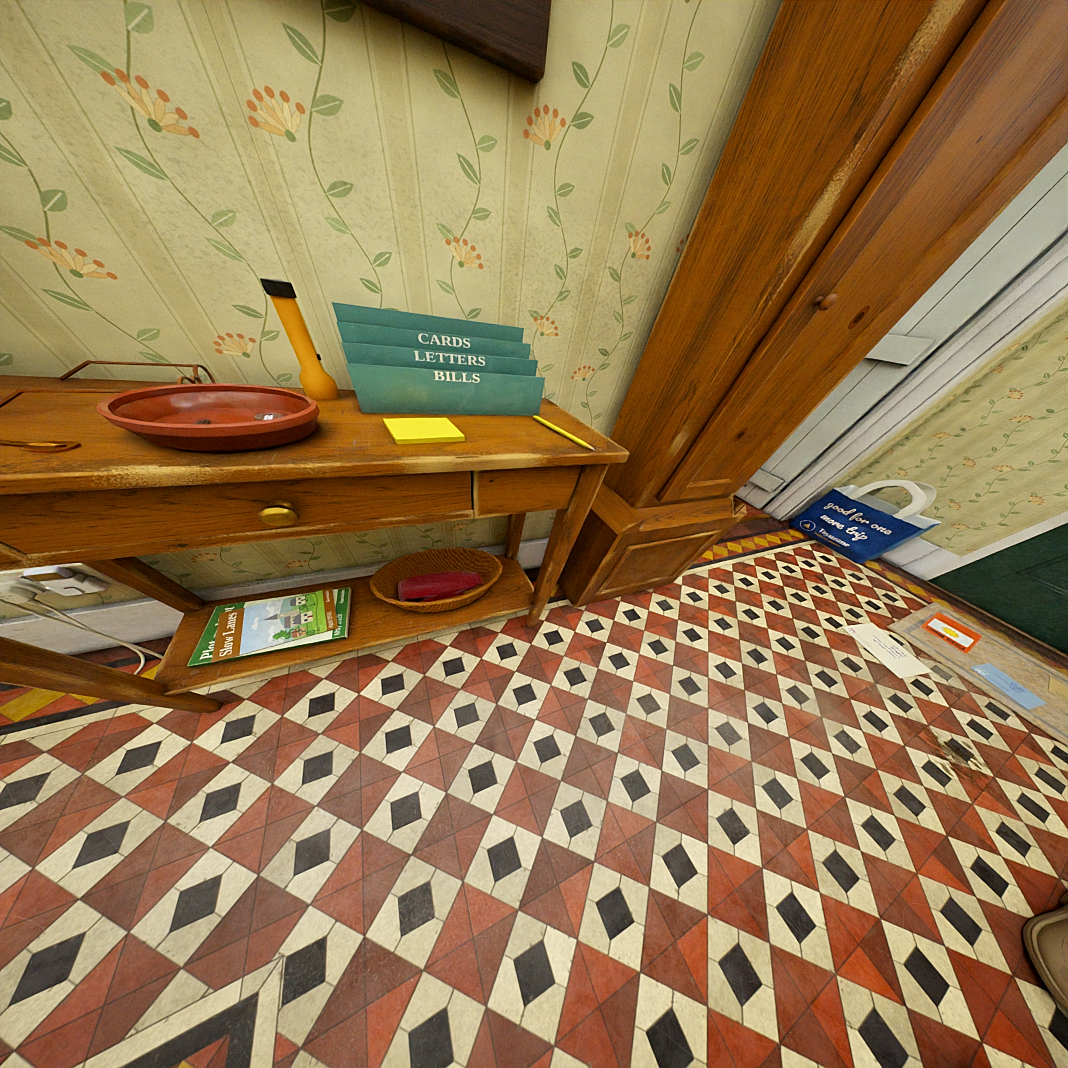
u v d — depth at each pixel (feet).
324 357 1.465
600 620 3.358
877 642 3.658
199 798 1.862
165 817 1.782
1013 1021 1.620
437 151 1.098
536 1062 1.357
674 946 1.663
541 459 1.222
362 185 1.102
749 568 4.494
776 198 1.186
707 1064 1.408
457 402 1.415
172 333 1.235
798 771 2.433
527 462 1.210
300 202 1.086
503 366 1.455
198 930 1.504
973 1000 1.656
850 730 2.757
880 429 4.349
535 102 1.085
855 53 0.939
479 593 2.477
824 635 3.637
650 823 2.057
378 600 2.543
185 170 0.964
